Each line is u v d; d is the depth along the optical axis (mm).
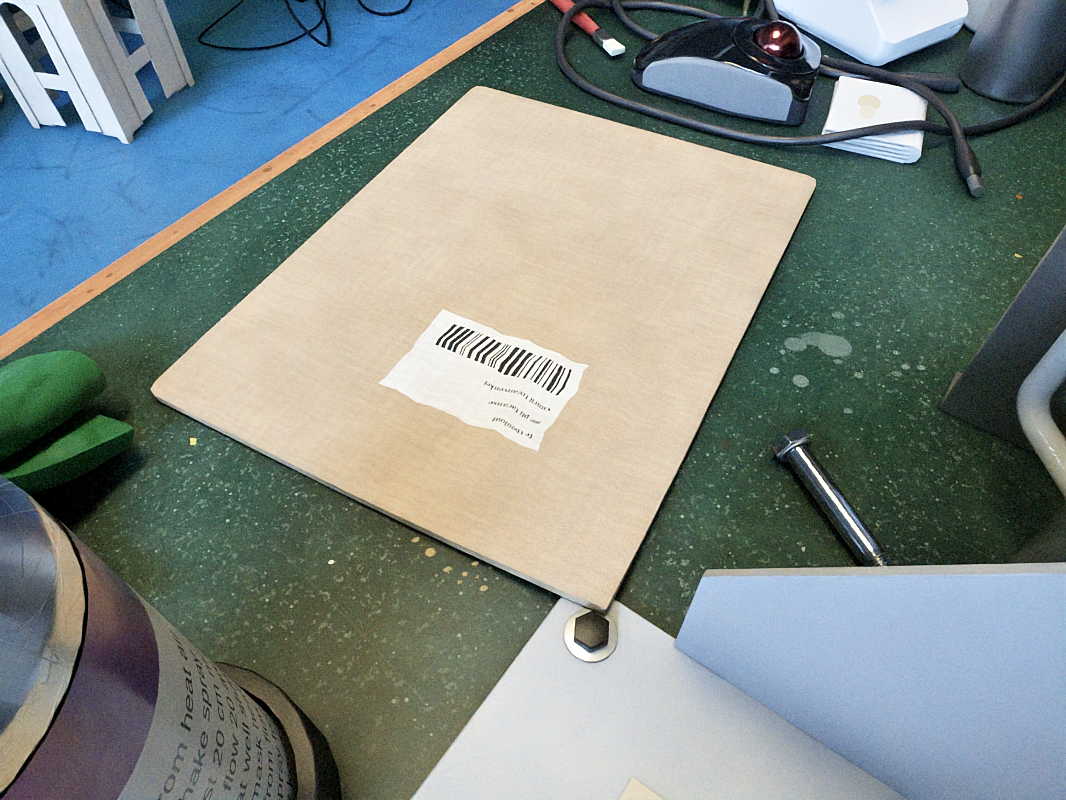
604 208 383
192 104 1923
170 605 260
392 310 341
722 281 347
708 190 390
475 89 457
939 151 416
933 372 318
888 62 477
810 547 269
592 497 276
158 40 1836
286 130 1838
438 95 461
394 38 2115
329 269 359
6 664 94
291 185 408
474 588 262
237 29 2173
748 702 231
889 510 278
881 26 449
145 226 1620
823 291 349
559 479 282
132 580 266
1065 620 129
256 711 189
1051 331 254
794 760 220
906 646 163
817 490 273
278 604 260
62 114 1911
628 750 223
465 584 263
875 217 382
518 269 356
